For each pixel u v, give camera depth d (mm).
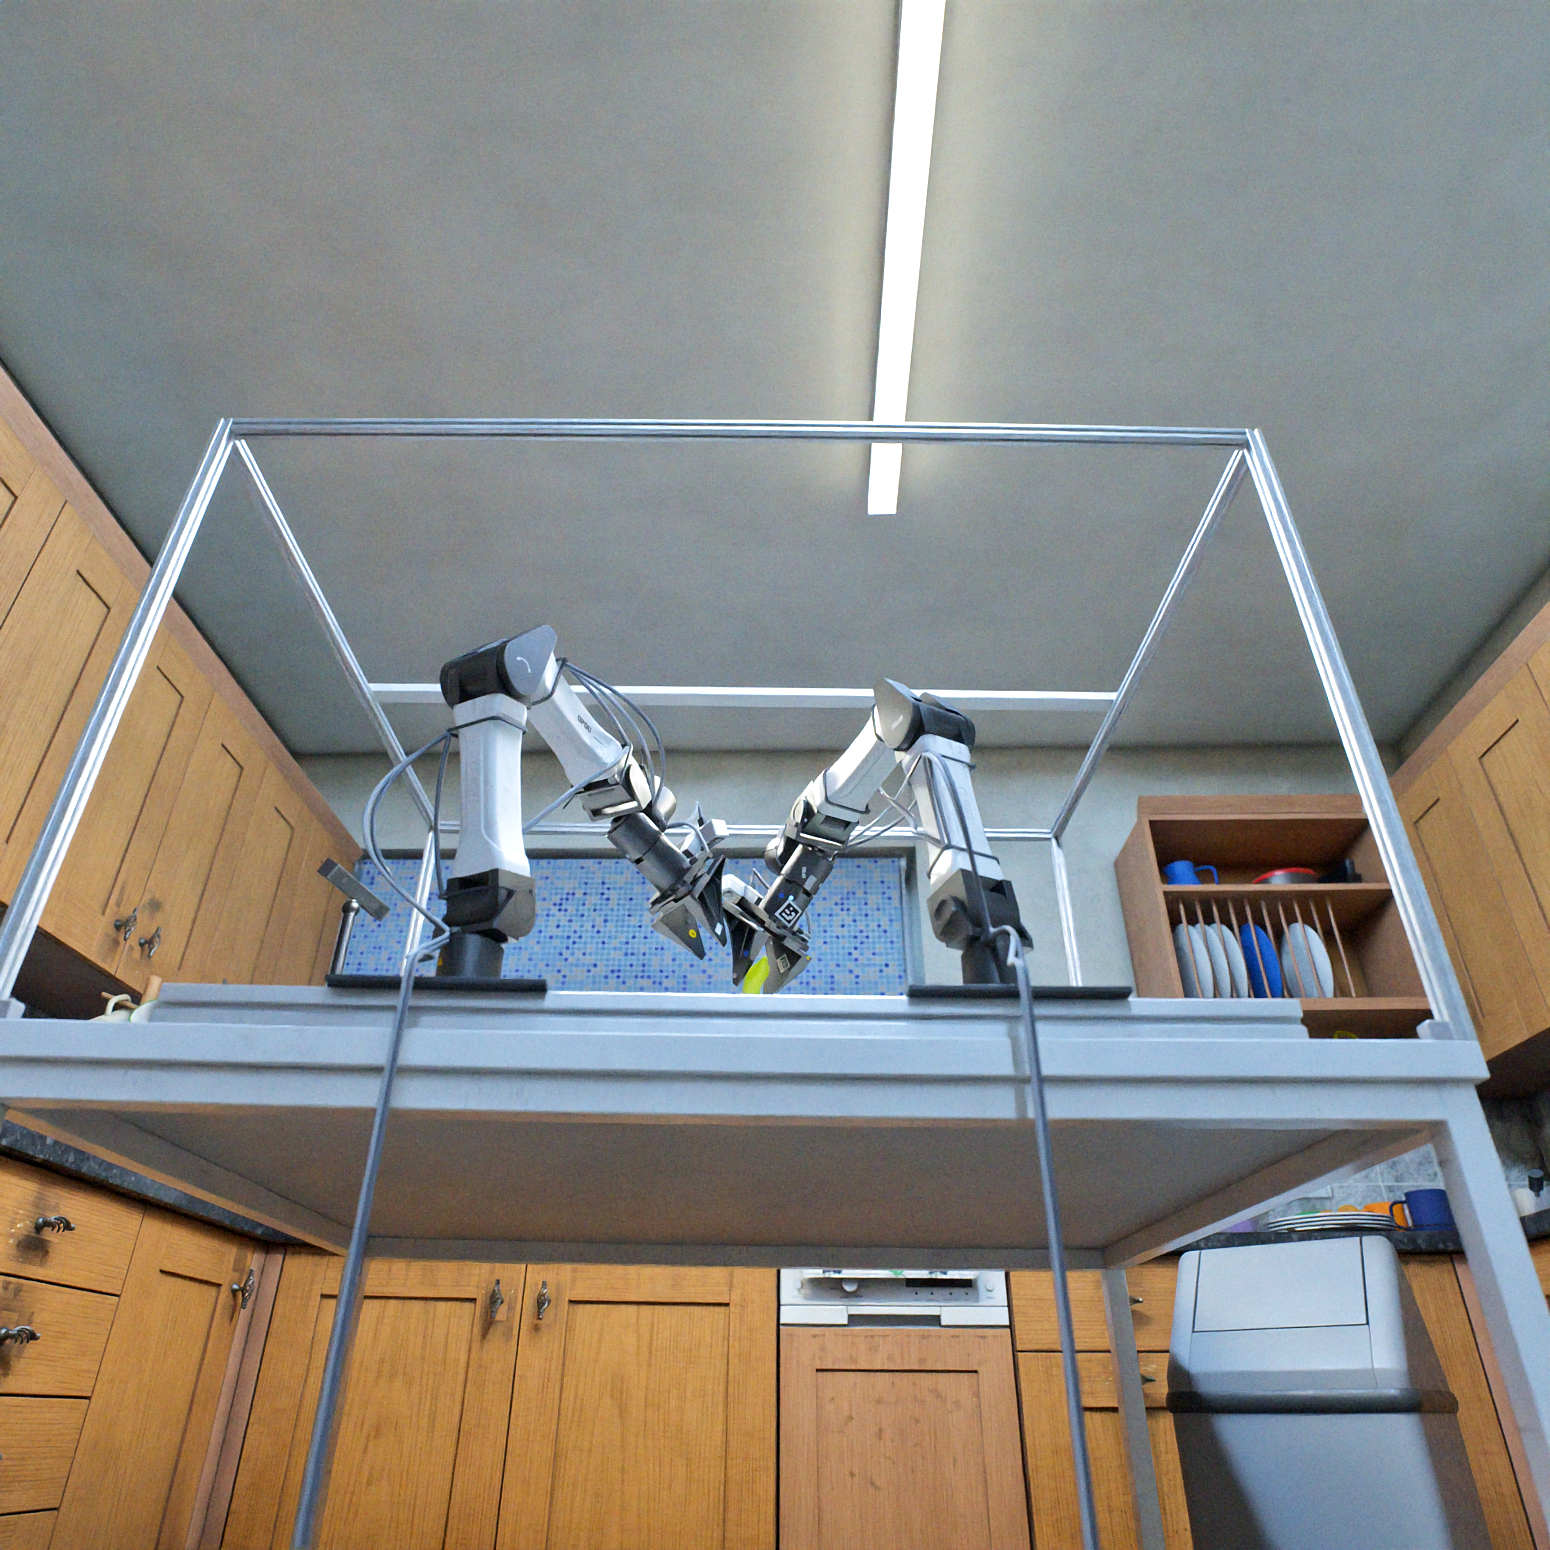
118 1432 1633
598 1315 2023
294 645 2972
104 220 1905
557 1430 1921
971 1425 1907
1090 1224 1526
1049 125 1748
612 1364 1977
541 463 2395
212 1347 1893
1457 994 911
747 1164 1187
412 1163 1218
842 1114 867
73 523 1958
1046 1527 1809
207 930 2406
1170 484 2419
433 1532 1842
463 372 2187
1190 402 2223
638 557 2654
